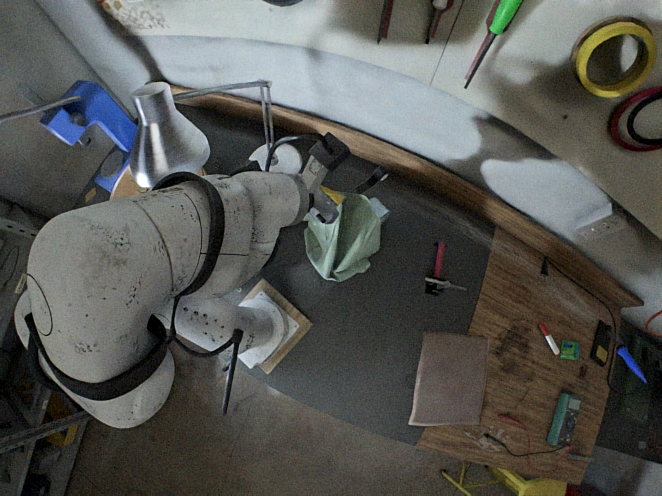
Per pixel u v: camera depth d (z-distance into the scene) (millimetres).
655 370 560
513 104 323
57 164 841
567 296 592
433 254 632
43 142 726
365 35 344
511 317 582
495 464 466
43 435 758
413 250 635
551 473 438
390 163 669
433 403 525
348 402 534
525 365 542
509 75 283
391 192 680
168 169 287
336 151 315
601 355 515
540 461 454
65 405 1079
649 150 209
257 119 736
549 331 565
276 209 292
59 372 83
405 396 536
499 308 590
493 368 546
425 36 299
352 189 681
